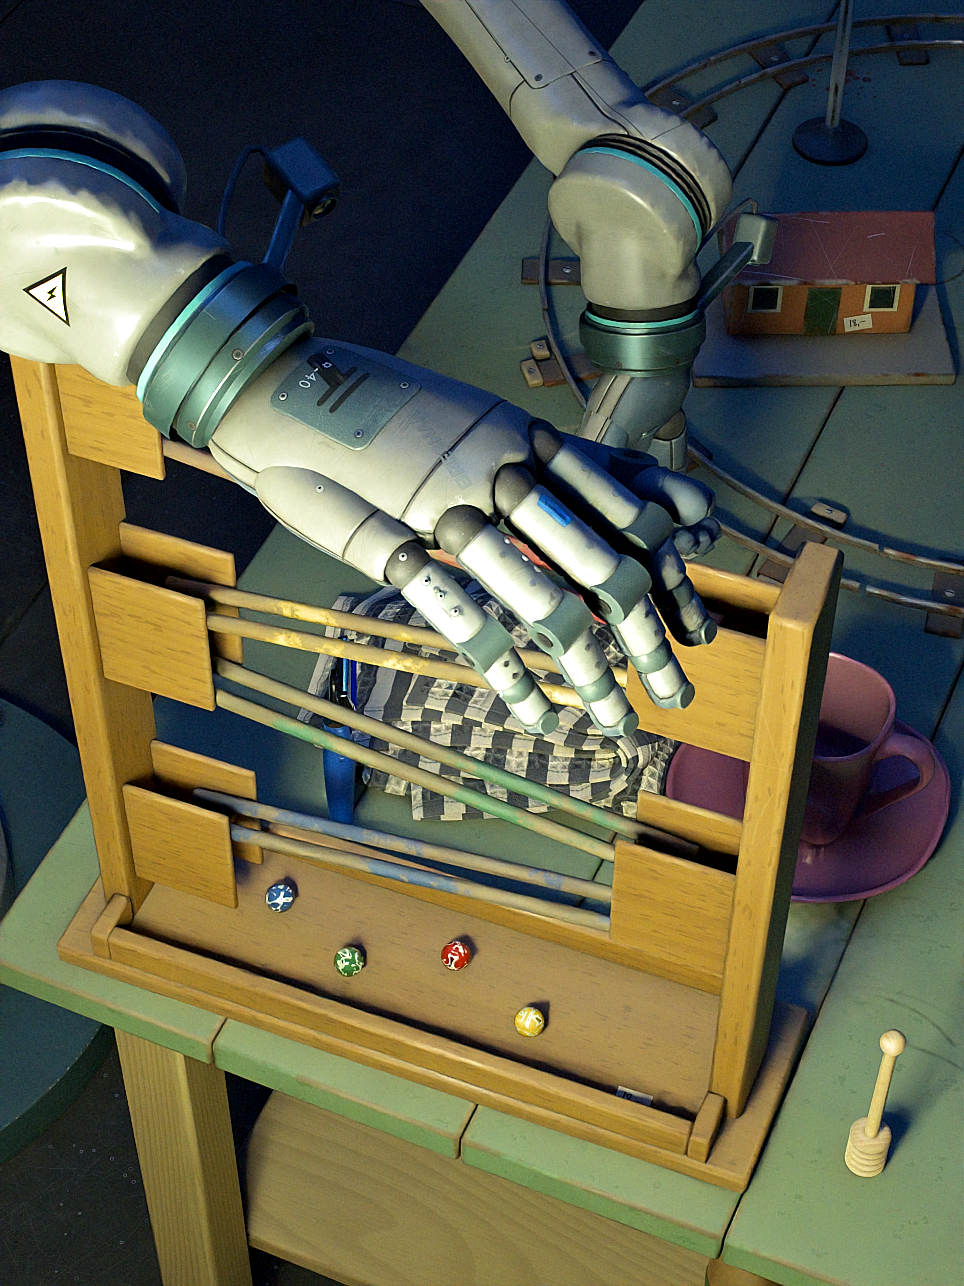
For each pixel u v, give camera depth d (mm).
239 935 1329
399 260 2700
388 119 2870
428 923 1335
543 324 1682
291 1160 1715
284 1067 1291
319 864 1357
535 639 796
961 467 1591
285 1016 1289
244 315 808
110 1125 1982
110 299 809
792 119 1837
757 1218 1233
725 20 1922
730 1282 1560
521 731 1395
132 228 807
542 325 1681
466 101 2894
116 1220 1925
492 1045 1284
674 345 1293
